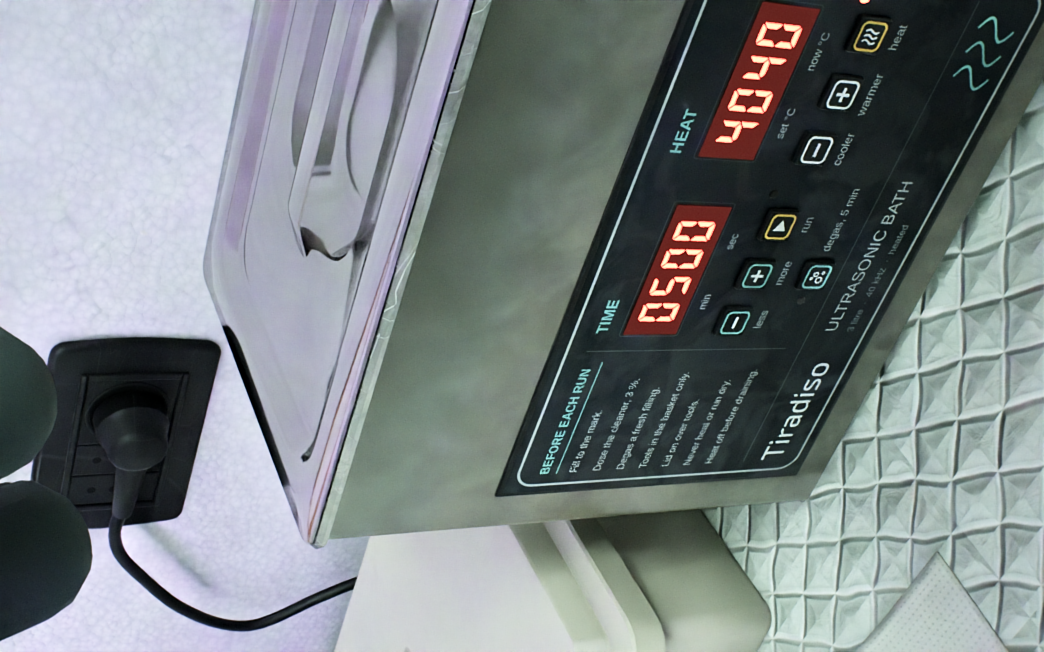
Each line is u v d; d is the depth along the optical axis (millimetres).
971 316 517
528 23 378
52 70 568
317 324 488
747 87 422
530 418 481
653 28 396
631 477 524
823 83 434
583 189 424
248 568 833
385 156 433
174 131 609
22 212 608
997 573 506
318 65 504
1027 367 494
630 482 525
